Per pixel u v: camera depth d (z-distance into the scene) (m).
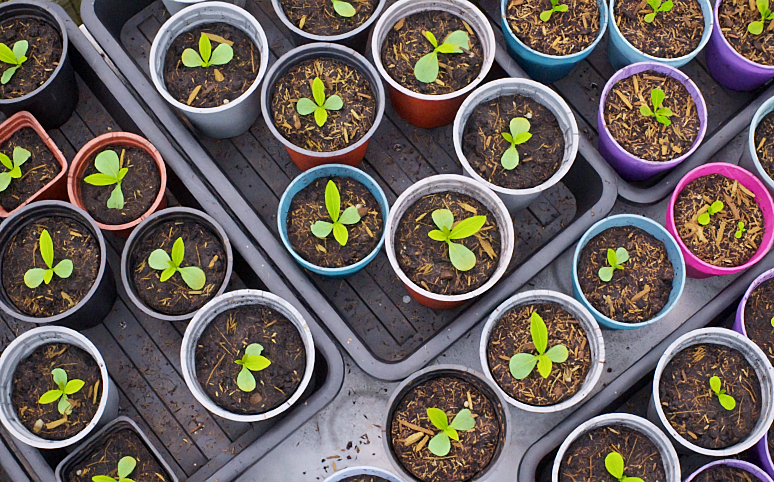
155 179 0.835
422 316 0.865
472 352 0.860
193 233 0.819
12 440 0.786
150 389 0.846
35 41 0.849
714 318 0.823
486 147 0.819
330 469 0.835
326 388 0.796
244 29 0.848
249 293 0.783
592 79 0.919
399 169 0.894
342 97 0.828
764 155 0.823
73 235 0.796
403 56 0.838
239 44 0.847
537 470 0.804
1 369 0.760
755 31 0.846
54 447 0.745
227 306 0.797
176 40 0.844
